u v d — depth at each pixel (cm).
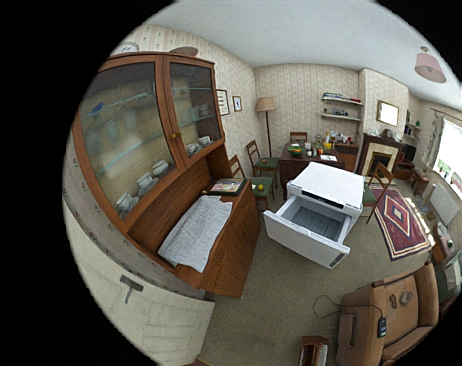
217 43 59.2
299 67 160.8
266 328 59.9
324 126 232.1
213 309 71.7
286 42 79.2
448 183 65.7
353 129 218.9
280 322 65.2
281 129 254.8
